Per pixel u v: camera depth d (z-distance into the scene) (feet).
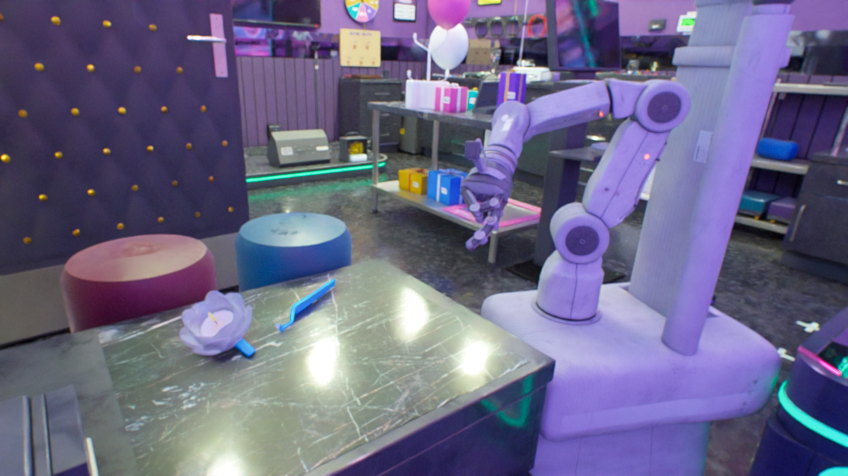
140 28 5.633
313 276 3.046
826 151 8.383
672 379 2.526
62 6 5.172
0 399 1.913
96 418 1.826
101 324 2.556
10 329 5.737
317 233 3.219
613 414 2.512
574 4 6.921
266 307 2.649
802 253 8.725
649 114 2.403
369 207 11.606
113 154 5.841
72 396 1.536
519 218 8.896
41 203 5.557
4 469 1.250
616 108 2.462
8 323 5.707
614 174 2.564
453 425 1.938
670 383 2.532
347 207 11.548
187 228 6.623
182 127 6.214
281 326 2.405
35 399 1.520
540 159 13.706
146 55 5.752
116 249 2.843
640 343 2.617
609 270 8.391
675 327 2.541
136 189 6.097
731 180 2.232
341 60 17.299
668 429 2.950
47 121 5.361
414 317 2.596
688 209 2.738
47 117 5.350
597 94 2.459
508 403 2.134
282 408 1.899
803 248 8.511
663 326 2.793
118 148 5.848
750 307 7.351
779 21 2.002
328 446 1.722
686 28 11.711
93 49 5.430
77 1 5.226
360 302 2.736
